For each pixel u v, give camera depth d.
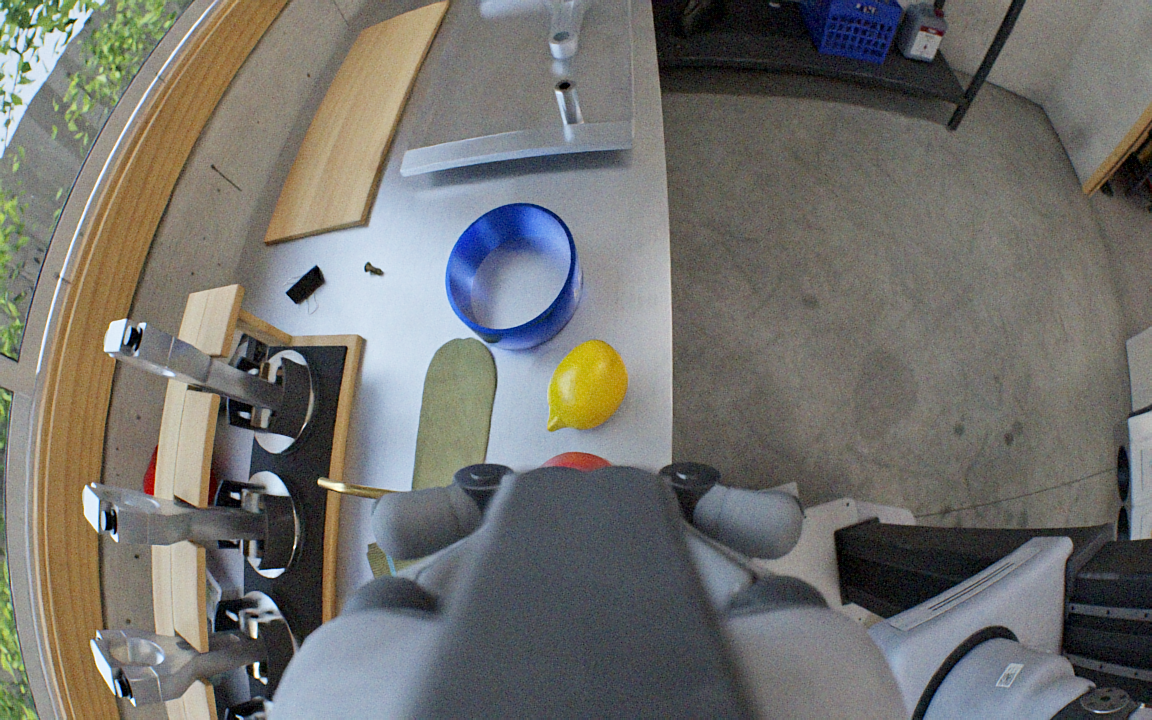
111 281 0.303
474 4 0.619
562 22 0.525
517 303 0.425
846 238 1.326
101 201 0.274
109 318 0.304
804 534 0.886
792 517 0.081
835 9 1.118
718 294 1.352
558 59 0.523
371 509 0.089
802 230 1.363
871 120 1.450
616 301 0.407
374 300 0.461
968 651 0.213
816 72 1.340
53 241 0.218
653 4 1.553
